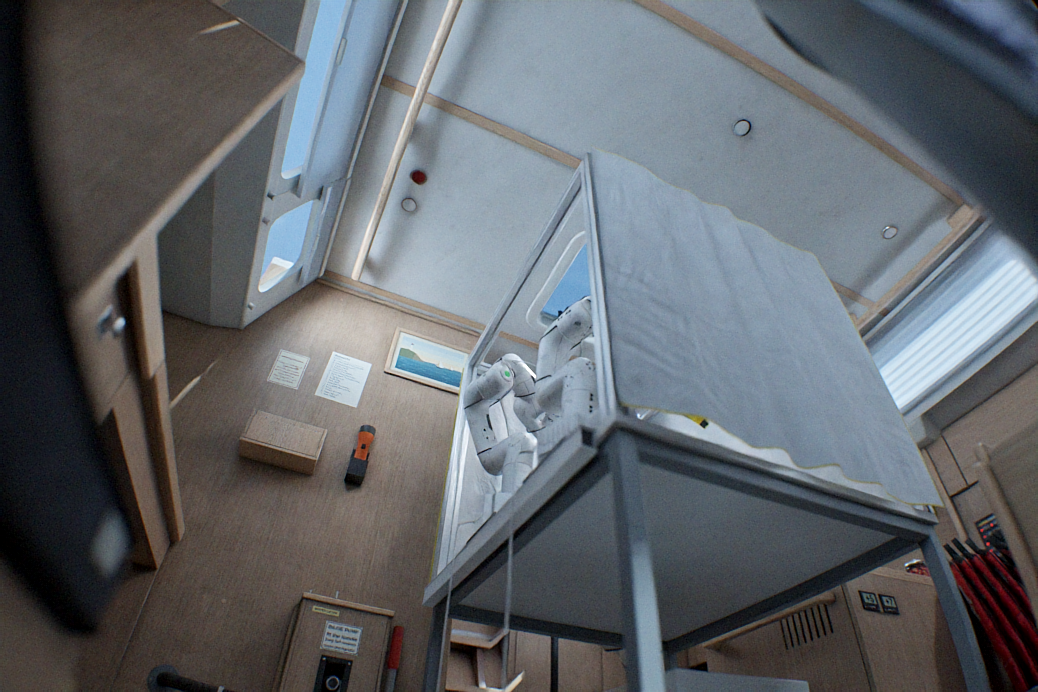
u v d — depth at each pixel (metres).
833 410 1.043
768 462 0.875
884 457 1.044
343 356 1.977
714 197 1.821
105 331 0.669
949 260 1.904
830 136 1.632
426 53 1.527
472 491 1.718
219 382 1.704
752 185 1.778
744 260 1.299
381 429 1.847
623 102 1.606
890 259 1.953
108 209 0.545
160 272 1.656
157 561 1.259
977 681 0.774
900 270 1.986
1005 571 1.277
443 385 2.071
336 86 1.422
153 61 0.751
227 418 1.640
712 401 0.853
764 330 1.129
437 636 1.321
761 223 1.882
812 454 0.912
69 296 0.171
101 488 0.252
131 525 0.308
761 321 1.148
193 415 1.597
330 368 1.920
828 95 1.539
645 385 0.827
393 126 1.694
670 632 1.512
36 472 0.182
